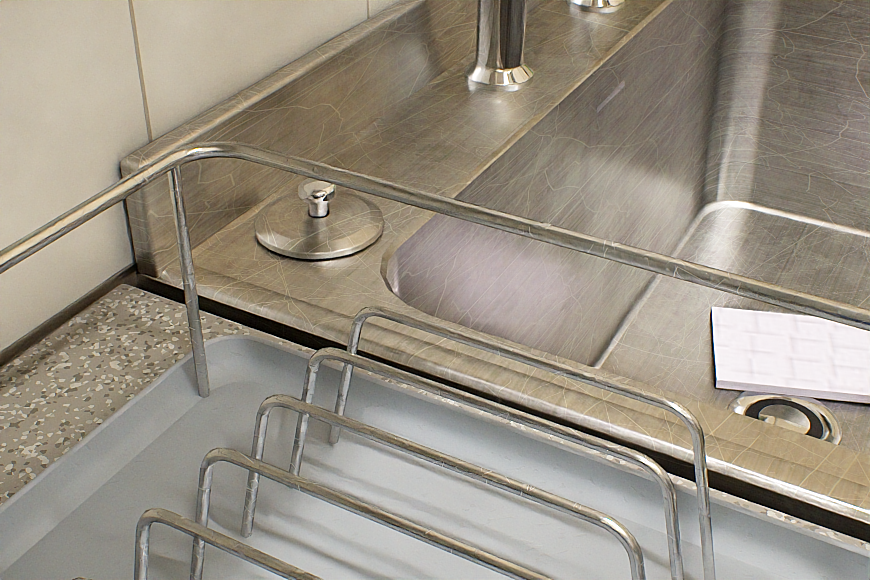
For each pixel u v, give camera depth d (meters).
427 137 0.666
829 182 1.130
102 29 0.475
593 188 0.826
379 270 0.539
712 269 0.326
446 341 0.490
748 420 0.446
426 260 0.597
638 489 0.394
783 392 0.907
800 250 1.105
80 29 0.464
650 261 0.332
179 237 0.405
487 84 0.725
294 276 0.534
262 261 0.545
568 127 0.747
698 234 1.130
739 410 0.890
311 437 0.428
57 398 0.452
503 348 0.356
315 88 0.612
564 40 0.808
